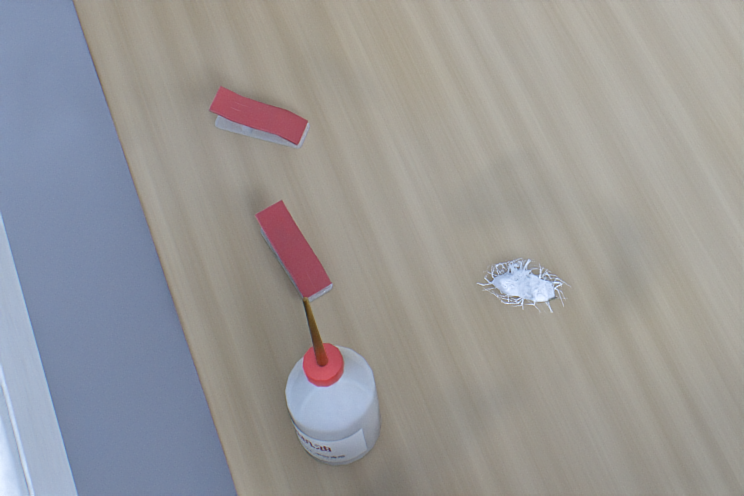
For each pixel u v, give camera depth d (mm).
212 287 751
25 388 366
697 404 729
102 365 1353
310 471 698
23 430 343
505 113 823
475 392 726
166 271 755
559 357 739
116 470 1297
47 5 1588
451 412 719
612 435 717
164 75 825
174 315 1386
